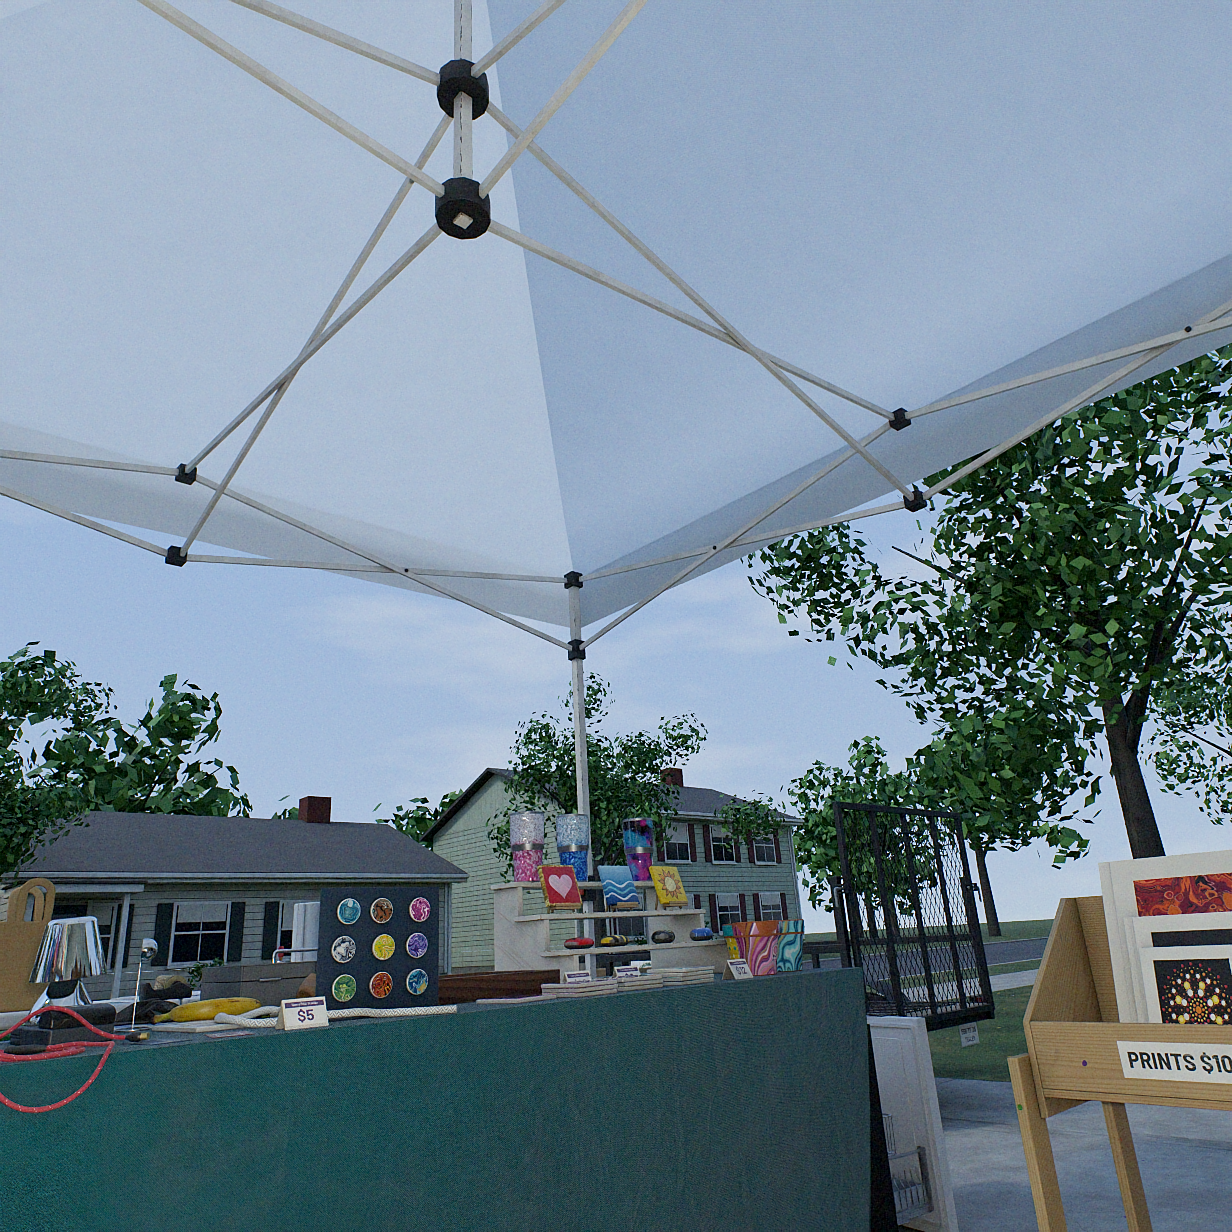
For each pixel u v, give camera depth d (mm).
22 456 2179
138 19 1753
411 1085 1314
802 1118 1849
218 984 1751
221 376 2262
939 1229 2509
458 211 1447
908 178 1915
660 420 2623
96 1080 1061
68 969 1356
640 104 1995
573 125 2088
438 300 2354
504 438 2756
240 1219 1124
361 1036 1283
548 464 2912
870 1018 2804
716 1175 1661
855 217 2004
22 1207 986
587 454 2837
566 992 1634
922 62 1766
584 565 3330
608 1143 1518
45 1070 1031
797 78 1853
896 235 2005
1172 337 1915
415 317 2355
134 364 2168
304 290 2187
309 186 2045
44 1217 996
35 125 1790
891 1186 2421
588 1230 1455
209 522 2512
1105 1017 1635
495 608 3121
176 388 2248
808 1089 1882
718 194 2065
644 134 2036
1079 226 1902
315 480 2637
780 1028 1871
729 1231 1652
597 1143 1503
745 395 2459
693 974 1826
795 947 2126
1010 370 2245
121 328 2096
